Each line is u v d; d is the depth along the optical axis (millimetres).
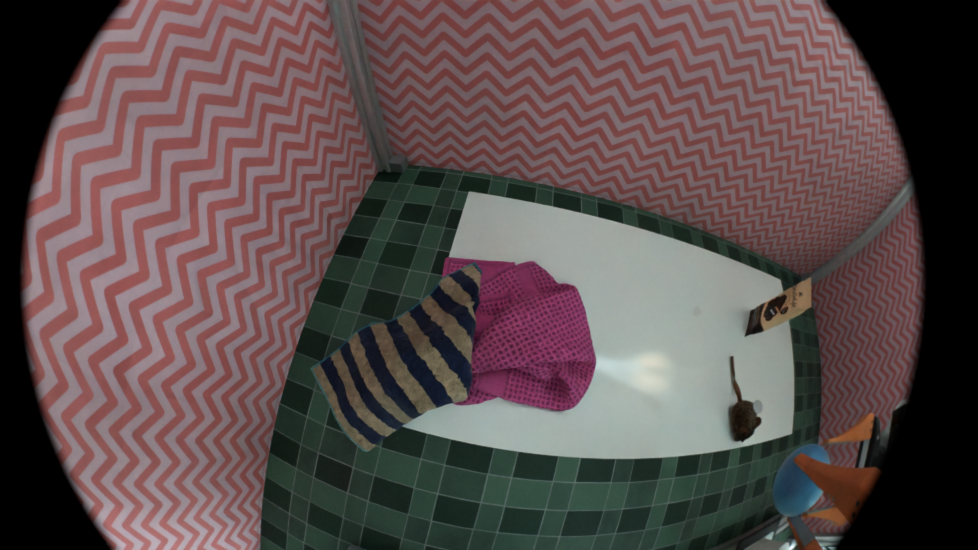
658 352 362
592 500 274
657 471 282
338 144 366
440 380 306
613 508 264
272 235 283
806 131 156
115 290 82
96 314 60
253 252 256
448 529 261
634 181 430
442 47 290
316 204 358
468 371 314
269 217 270
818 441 207
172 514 81
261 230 262
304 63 227
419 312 386
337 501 269
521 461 305
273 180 260
